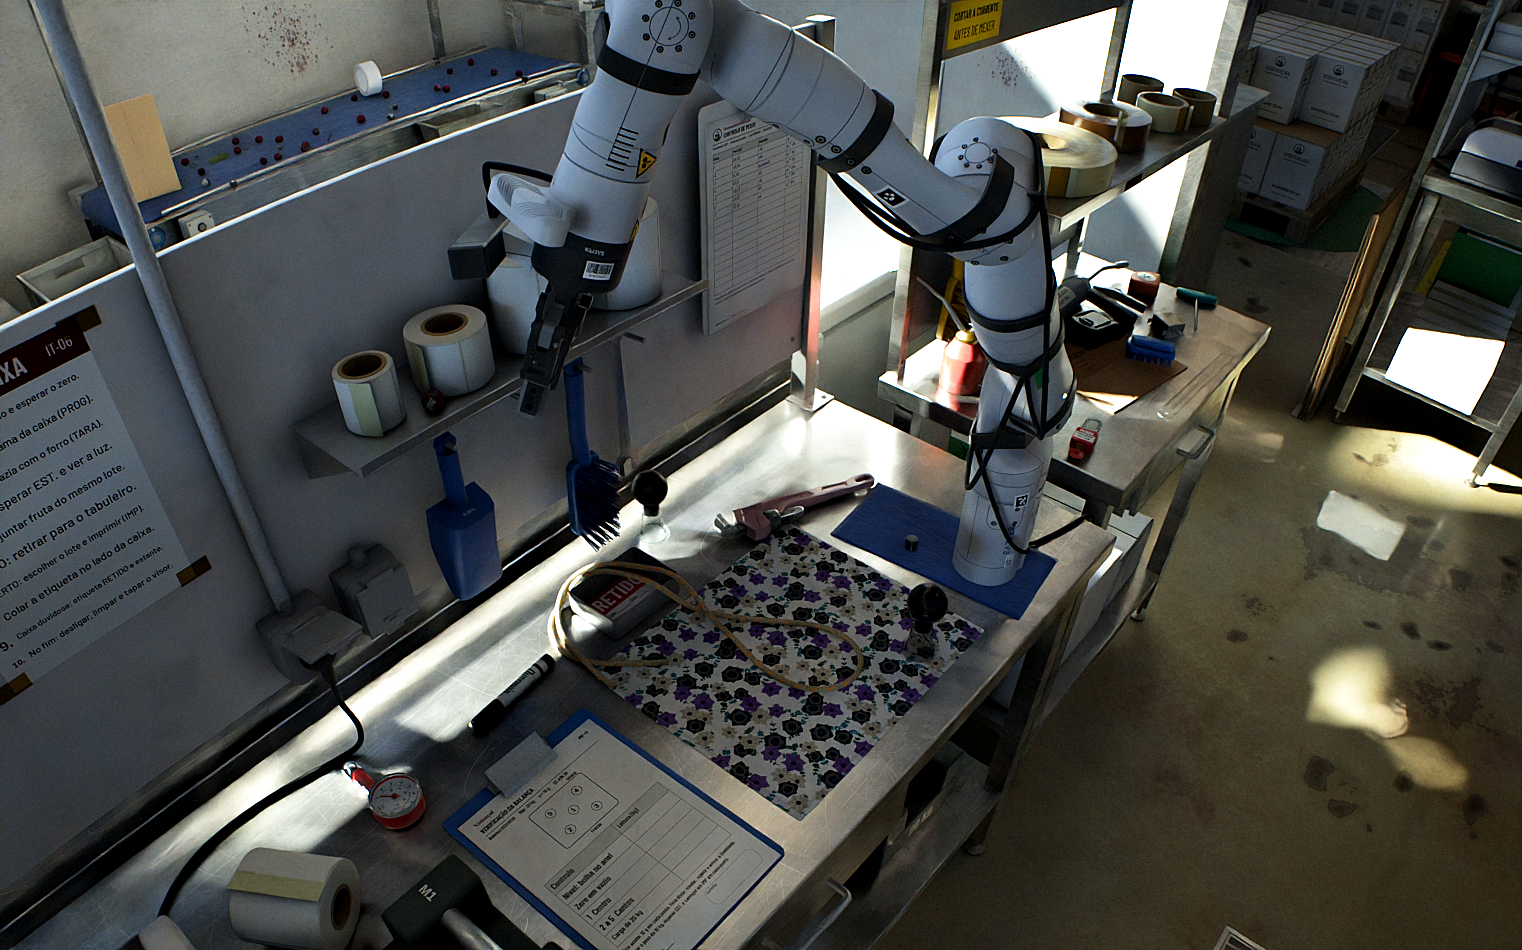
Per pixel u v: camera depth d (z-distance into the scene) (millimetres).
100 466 816
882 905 1727
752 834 1100
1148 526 2281
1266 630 2500
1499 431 2785
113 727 958
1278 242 4195
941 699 1231
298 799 1136
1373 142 5350
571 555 1415
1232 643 2469
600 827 1105
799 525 1454
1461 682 2370
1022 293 911
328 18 3067
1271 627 2508
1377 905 1947
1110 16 2525
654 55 620
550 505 1329
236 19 2839
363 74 2974
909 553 1409
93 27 2534
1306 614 2541
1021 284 904
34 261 2763
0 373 706
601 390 1290
